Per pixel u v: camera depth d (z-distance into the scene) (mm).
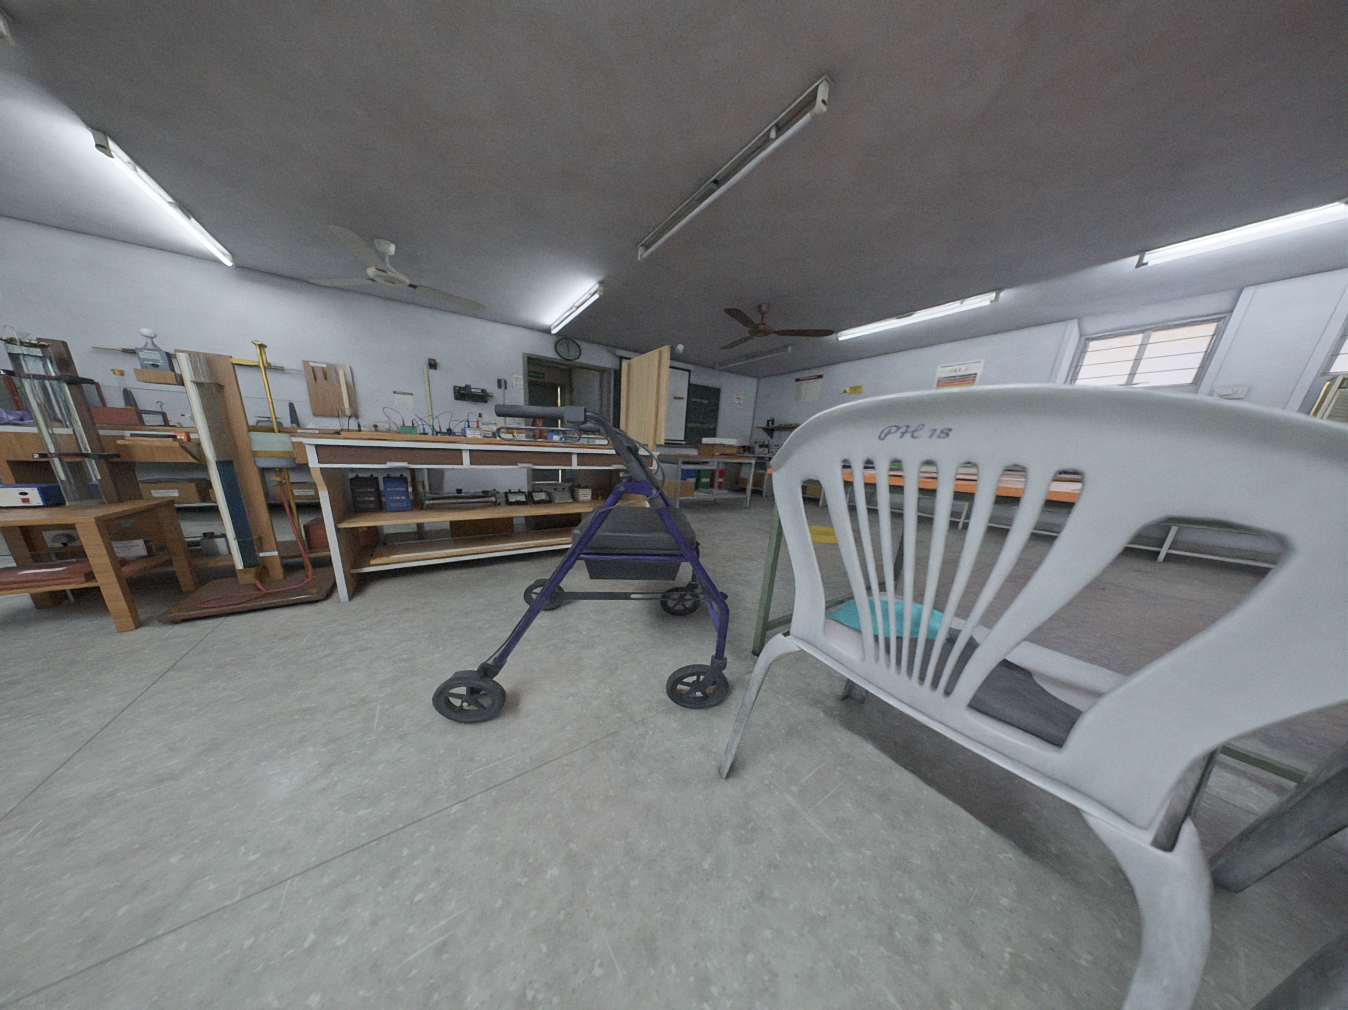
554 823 585
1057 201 1663
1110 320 2899
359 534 1735
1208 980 435
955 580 325
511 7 1009
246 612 1235
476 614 1288
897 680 425
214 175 1716
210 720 766
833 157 1470
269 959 421
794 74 1156
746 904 490
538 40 1089
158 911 459
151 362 1116
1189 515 215
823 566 2019
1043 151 1402
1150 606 1622
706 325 3474
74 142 1551
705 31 1048
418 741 734
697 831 582
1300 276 2205
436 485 3702
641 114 1315
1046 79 1140
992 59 1090
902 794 661
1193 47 1038
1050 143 1366
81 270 2307
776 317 3201
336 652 1026
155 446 1291
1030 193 1621
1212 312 2601
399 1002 392
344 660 991
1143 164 1443
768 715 847
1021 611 297
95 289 2352
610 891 498
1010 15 982
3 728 725
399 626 1184
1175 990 265
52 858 510
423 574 1653
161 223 2132
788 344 3964
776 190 1666
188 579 1371
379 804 604
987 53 1075
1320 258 2015
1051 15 978
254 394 2852
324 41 1115
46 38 1139
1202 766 367
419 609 1309
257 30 1092
